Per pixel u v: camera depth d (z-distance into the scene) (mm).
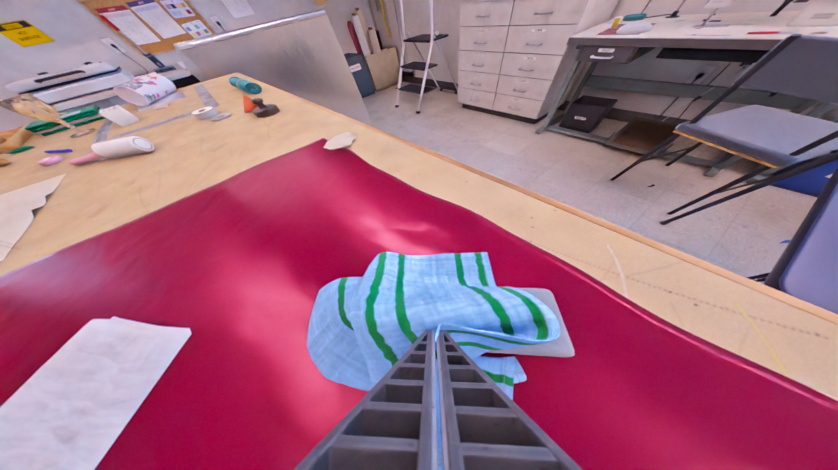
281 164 421
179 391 184
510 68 1613
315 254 262
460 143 1839
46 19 1513
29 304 272
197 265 277
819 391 135
